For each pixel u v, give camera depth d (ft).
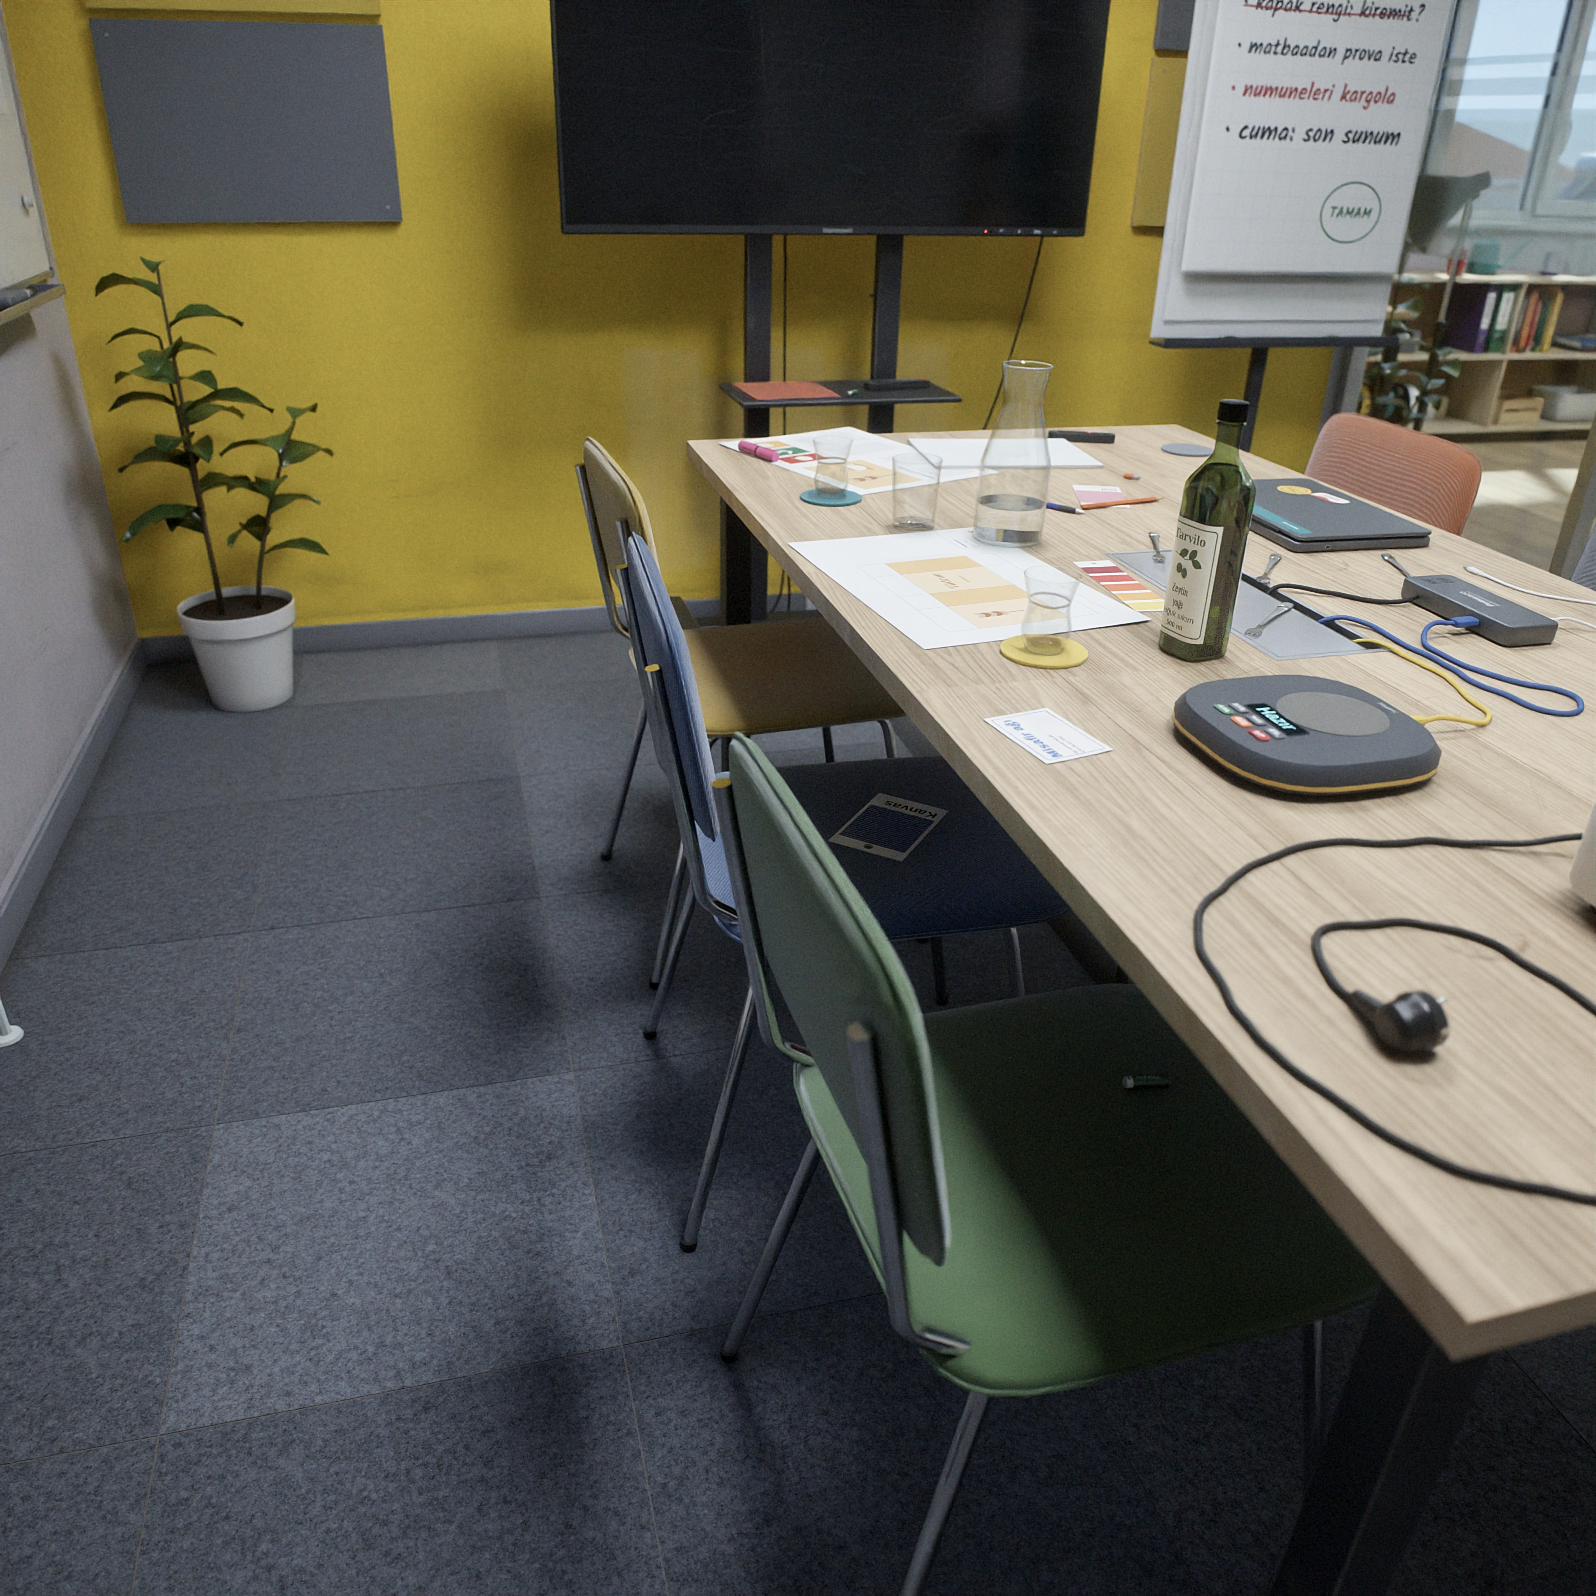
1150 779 3.667
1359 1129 2.373
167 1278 4.999
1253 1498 4.271
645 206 8.932
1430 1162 2.290
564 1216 5.346
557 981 6.826
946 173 9.355
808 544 5.670
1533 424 20.342
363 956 6.991
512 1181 5.518
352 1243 5.185
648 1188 5.500
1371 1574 2.674
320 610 10.909
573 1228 5.289
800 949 2.996
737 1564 4.043
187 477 10.146
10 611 7.604
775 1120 5.899
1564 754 3.883
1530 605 5.171
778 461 7.115
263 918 7.300
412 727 9.666
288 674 9.977
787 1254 5.190
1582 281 19.193
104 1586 3.915
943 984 6.628
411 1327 4.827
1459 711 4.164
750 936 3.670
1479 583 5.419
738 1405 4.562
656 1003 6.295
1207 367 12.017
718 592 11.783
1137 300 11.534
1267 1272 3.245
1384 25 9.741
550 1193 5.461
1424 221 13.627
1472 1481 4.331
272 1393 4.553
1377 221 10.478
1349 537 5.768
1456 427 19.904
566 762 9.186
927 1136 2.510
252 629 9.485
